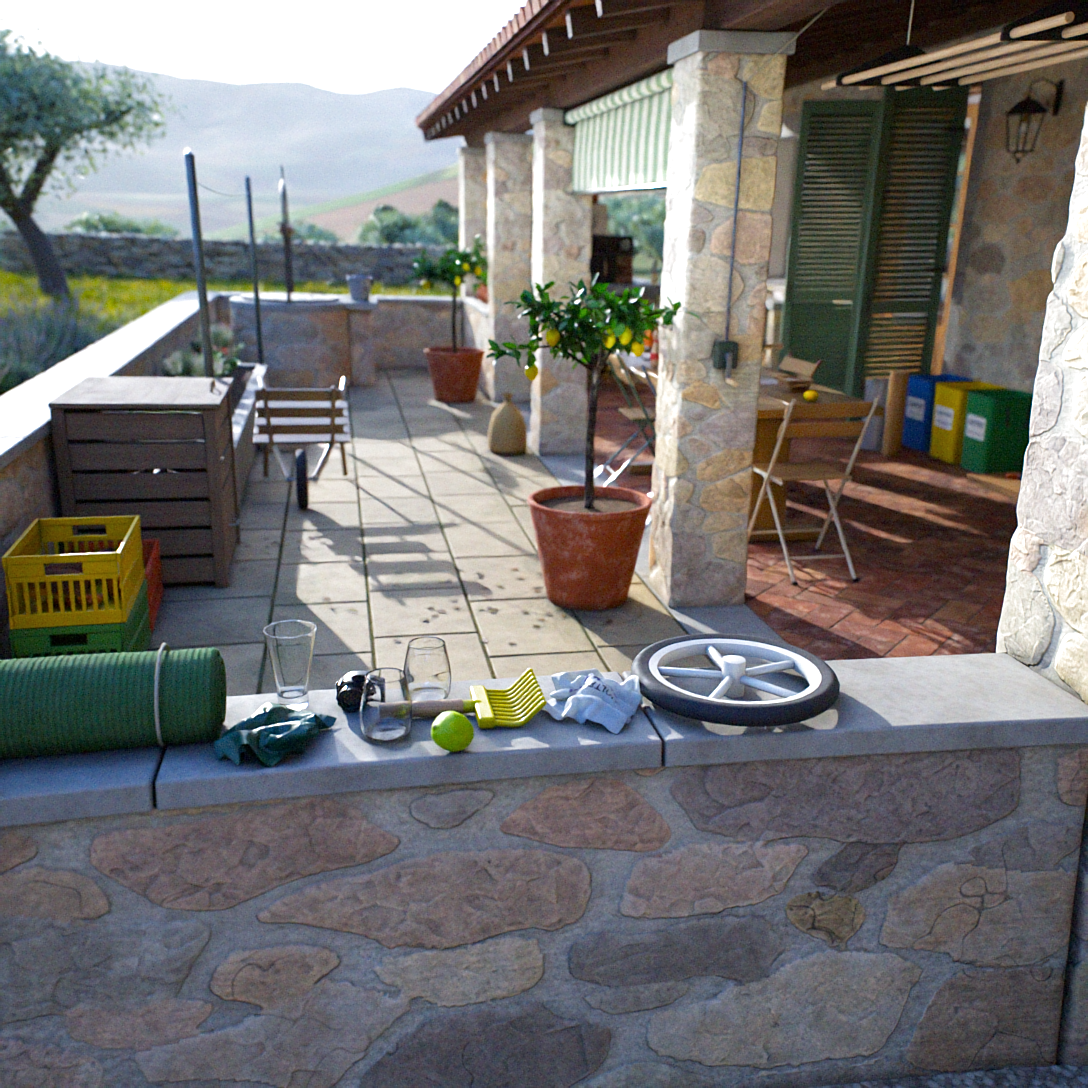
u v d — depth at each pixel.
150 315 9.316
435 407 9.975
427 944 2.010
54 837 1.834
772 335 10.641
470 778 1.920
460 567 5.433
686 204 4.515
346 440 6.735
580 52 5.918
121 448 4.839
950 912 2.208
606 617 4.786
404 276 26.536
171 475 4.907
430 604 4.906
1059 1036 2.366
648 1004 2.134
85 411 5.224
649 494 6.965
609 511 4.859
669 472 4.846
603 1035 2.134
